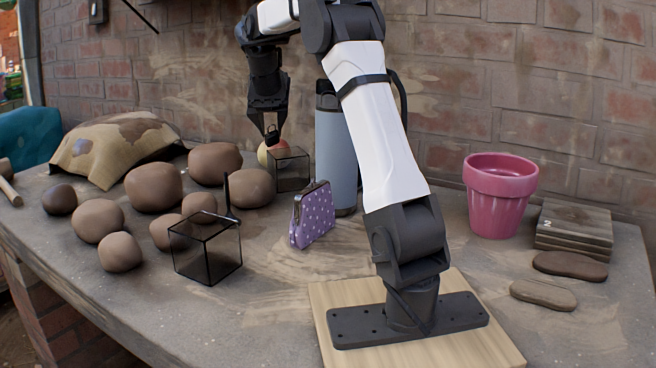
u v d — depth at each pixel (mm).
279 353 494
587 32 728
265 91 844
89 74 1680
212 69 1284
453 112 945
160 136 1130
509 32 821
